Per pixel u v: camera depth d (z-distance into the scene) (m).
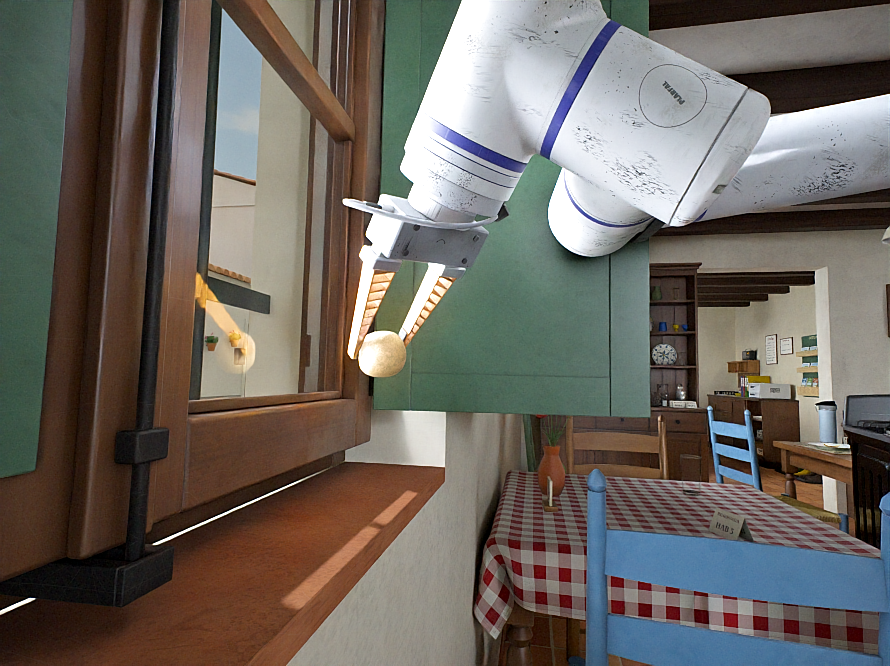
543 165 0.601
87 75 0.239
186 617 0.246
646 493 1.520
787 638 0.920
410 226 0.411
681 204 0.351
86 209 0.238
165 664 0.207
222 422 0.342
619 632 0.728
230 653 0.216
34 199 0.197
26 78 0.194
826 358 4.442
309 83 0.504
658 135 0.332
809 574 0.652
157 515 0.284
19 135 0.192
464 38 0.356
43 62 0.201
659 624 0.708
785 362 6.885
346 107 0.626
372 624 0.374
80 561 0.237
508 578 1.023
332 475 0.594
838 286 4.414
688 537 0.690
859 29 1.961
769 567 0.661
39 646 0.220
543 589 0.997
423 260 0.446
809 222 3.960
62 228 0.226
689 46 2.066
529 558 1.013
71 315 0.231
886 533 0.641
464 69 0.358
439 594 0.642
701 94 0.325
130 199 0.248
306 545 0.351
